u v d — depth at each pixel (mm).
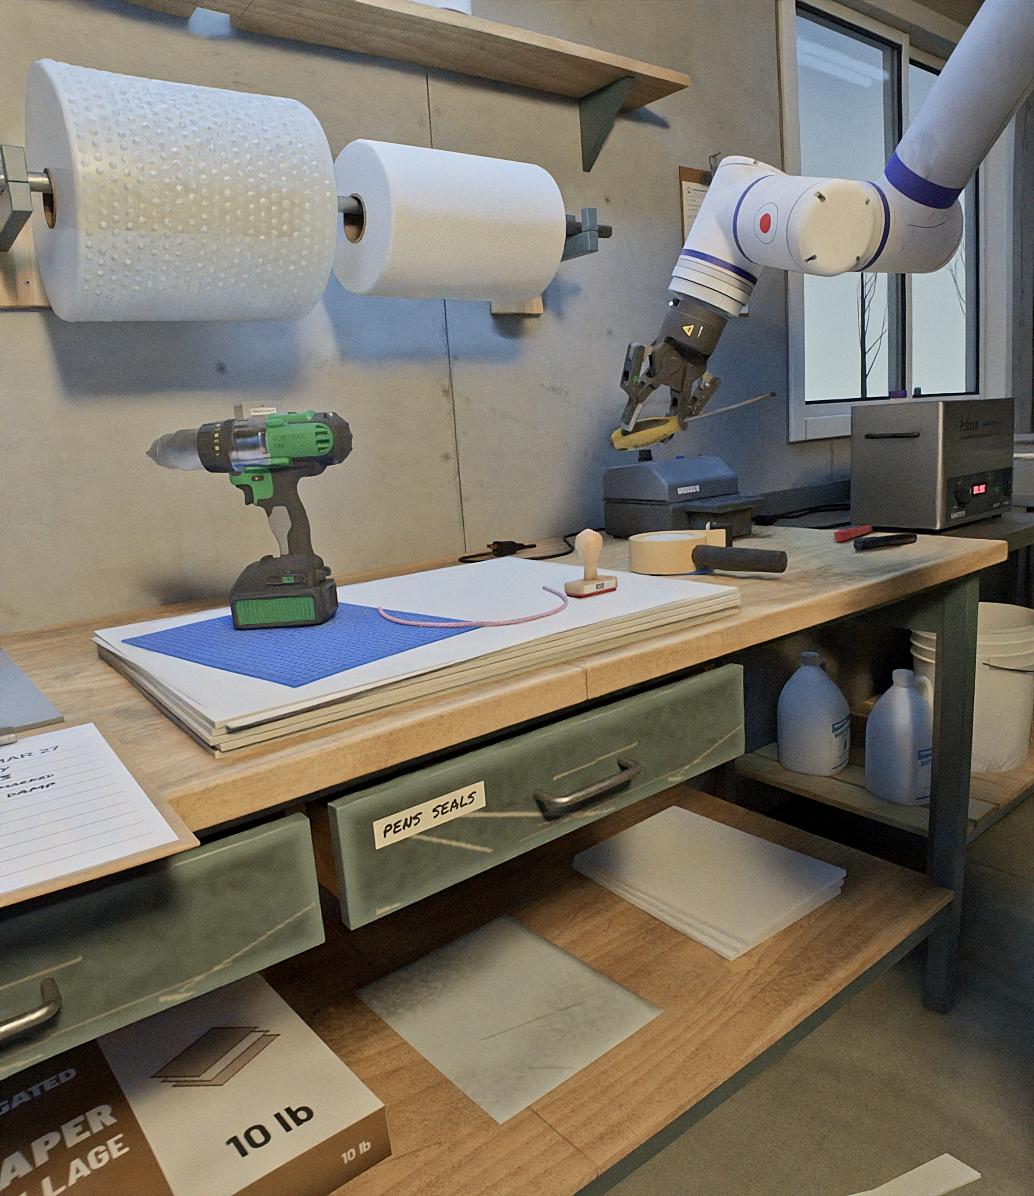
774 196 911
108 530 1233
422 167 1153
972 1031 1448
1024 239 2929
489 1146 987
